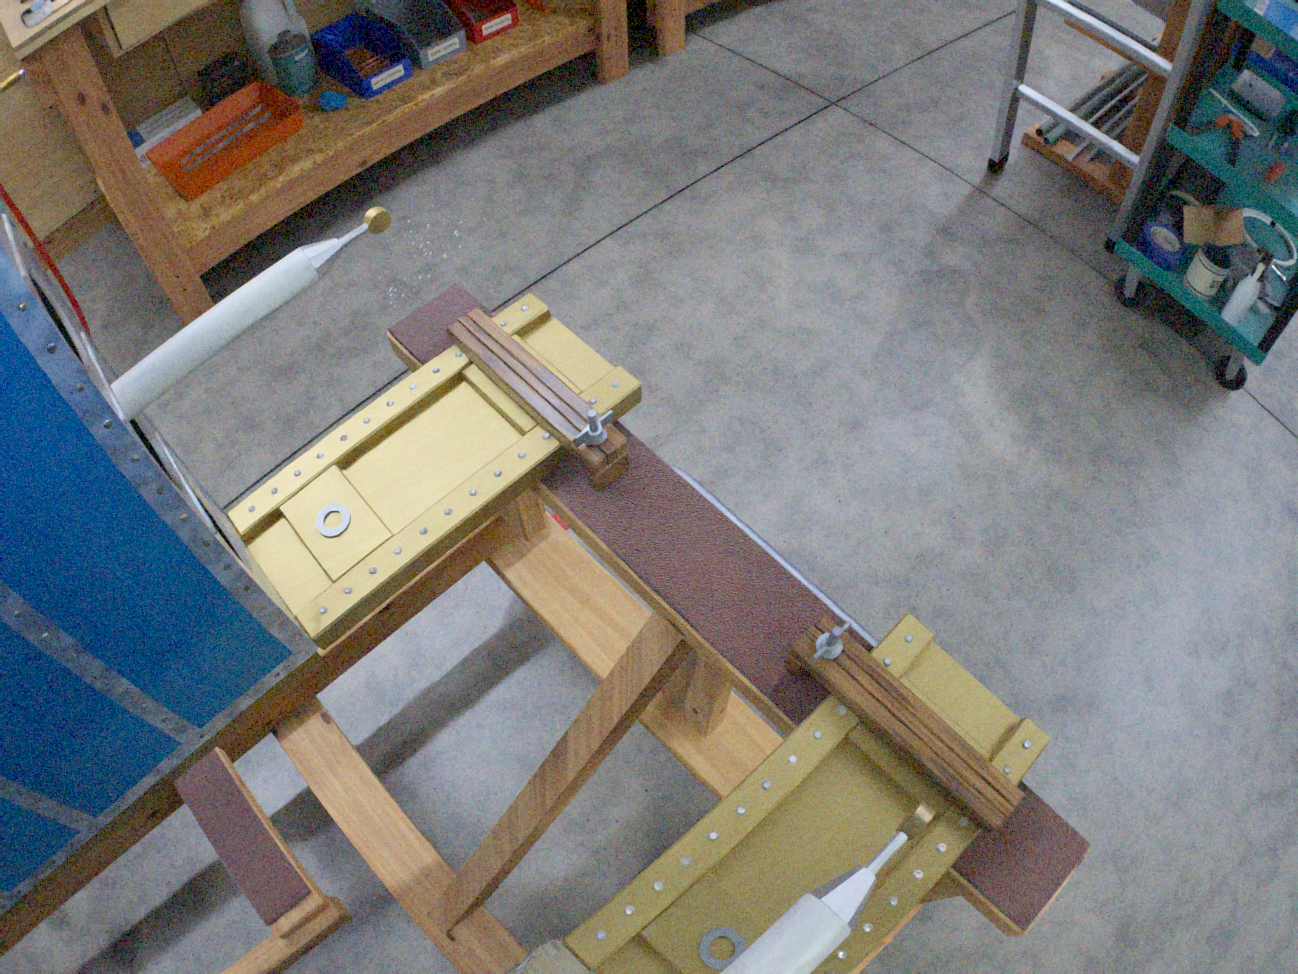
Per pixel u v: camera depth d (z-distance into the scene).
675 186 1.986
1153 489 1.527
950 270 1.833
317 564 0.730
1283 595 1.386
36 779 0.505
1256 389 1.656
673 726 1.163
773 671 0.689
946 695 0.654
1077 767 1.258
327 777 1.113
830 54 2.320
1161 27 2.621
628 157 2.051
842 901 0.327
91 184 1.937
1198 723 1.273
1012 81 1.709
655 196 1.968
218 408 1.691
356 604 0.697
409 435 0.797
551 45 2.035
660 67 2.278
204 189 1.737
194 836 1.232
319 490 0.756
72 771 0.533
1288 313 1.352
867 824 0.604
